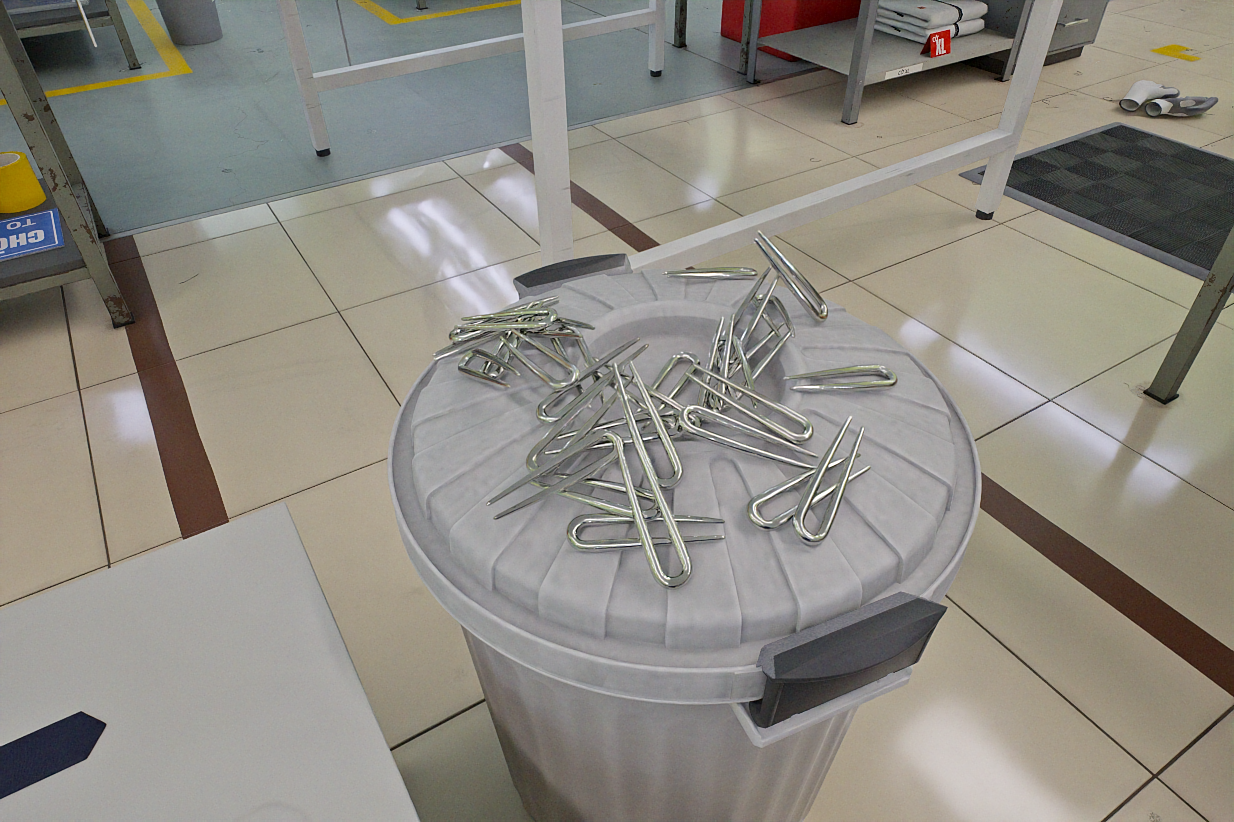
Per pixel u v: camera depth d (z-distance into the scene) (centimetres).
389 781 51.8
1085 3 278.6
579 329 65.7
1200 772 93.6
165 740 54.2
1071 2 274.4
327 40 332.1
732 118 256.4
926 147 235.7
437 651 107.9
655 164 229.7
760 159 231.2
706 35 328.1
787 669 45.6
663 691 48.9
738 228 151.9
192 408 148.5
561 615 49.9
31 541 124.1
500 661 60.8
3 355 162.6
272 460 137.3
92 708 56.1
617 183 220.4
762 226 154.4
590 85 283.2
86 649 59.7
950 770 94.3
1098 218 197.6
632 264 142.2
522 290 78.8
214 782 51.9
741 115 258.3
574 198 213.6
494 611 51.5
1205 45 306.0
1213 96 264.1
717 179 221.3
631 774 62.9
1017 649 106.6
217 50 323.8
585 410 57.5
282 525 68.9
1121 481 130.0
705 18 347.9
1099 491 128.3
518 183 221.5
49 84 294.4
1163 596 112.6
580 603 49.0
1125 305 169.5
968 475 60.1
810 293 67.9
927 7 265.3
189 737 54.3
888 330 163.9
